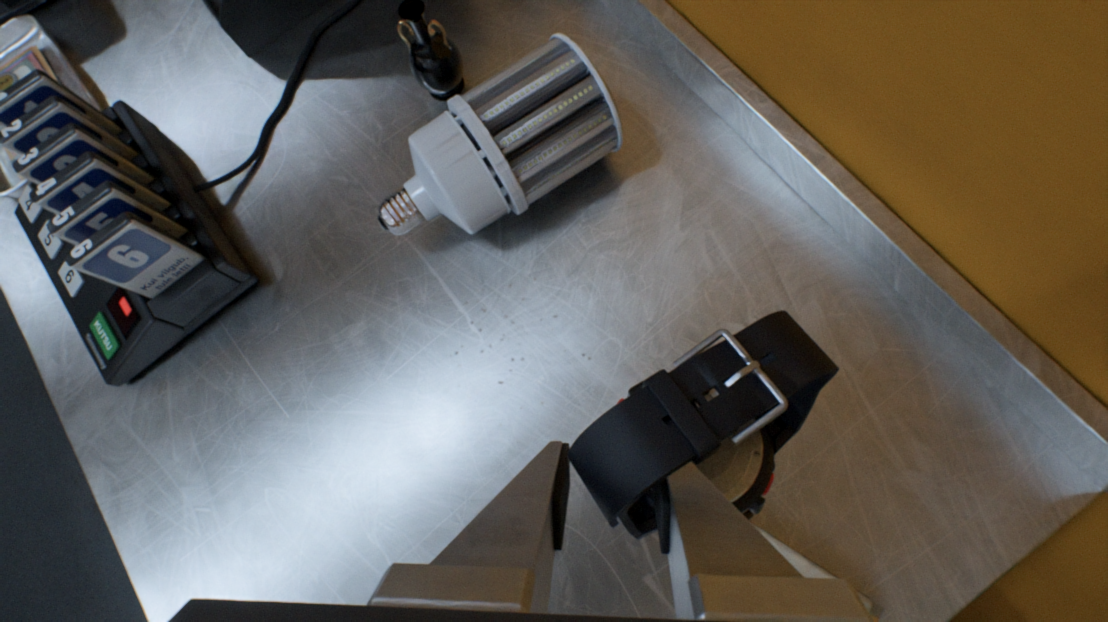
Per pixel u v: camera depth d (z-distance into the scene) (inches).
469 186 16.75
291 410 18.99
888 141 15.34
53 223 16.33
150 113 22.95
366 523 17.75
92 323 19.37
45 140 17.17
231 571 17.85
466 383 18.54
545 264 19.29
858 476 16.50
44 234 20.53
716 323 18.12
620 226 19.34
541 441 17.79
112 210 16.90
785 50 16.43
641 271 18.84
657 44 20.30
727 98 18.78
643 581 16.44
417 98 21.63
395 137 21.29
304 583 17.50
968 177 13.93
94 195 16.43
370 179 20.94
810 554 16.12
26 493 57.85
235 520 18.25
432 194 17.34
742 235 18.77
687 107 20.22
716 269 18.57
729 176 19.36
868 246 17.46
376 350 19.19
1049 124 11.53
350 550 17.60
